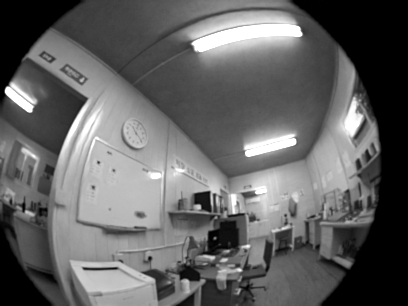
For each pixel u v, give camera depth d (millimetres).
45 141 1560
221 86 1276
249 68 991
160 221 1160
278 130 1900
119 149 972
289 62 736
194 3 365
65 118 1225
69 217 487
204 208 1729
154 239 1042
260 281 1206
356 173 440
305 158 2835
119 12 333
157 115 1544
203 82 1242
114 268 498
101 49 676
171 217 1341
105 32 502
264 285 1028
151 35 685
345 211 627
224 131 2051
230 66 1014
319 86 797
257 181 3619
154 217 1116
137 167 1095
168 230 1240
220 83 1238
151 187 1189
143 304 294
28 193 1111
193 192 1903
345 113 576
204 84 1267
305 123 1582
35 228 540
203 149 2576
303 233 2165
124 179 945
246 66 976
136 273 462
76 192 582
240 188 3842
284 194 2994
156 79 1187
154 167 1309
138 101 1272
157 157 1386
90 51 637
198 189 2070
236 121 1816
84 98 709
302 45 423
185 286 555
